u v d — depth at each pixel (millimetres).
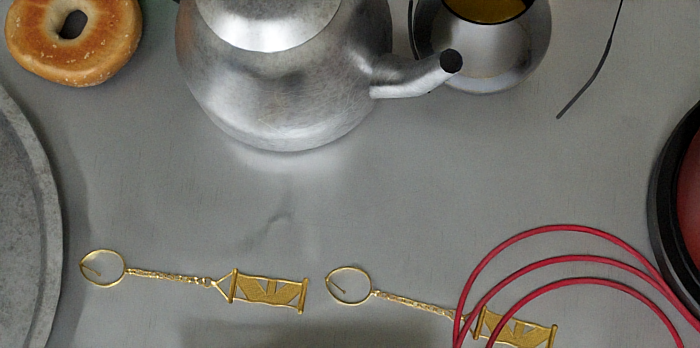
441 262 785
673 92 807
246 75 725
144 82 830
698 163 711
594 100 808
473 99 813
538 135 804
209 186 807
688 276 756
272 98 738
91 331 785
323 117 760
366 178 803
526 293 776
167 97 826
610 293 773
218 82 743
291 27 702
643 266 777
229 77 732
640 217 785
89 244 801
